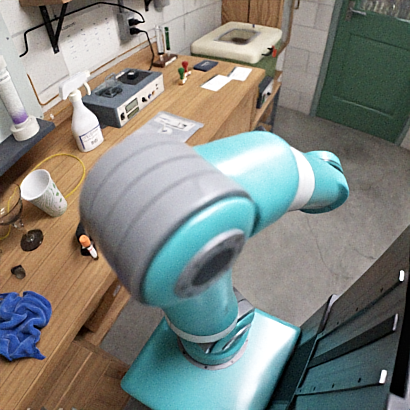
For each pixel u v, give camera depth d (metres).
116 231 0.131
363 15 1.578
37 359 0.425
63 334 0.458
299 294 1.392
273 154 0.185
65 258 0.560
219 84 1.007
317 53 1.966
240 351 0.523
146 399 0.466
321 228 1.646
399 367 0.268
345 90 2.087
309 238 1.605
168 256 0.122
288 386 0.411
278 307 1.354
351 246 1.559
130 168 0.139
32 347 0.412
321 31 1.814
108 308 1.186
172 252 0.122
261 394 0.468
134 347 1.241
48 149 0.796
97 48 0.902
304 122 2.348
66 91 0.623
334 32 1.763
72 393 0.568
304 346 0.459
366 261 1.490
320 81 2.124
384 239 1.578
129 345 1.246
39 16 0.643
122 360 1.199
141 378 0.491
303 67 2.116
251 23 1.621
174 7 1.193
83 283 0.525
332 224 1.663
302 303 1.360
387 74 1.801
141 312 1.353
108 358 0.752
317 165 0.265
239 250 0.162
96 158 0.757
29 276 0.531
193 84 1.014
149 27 1.106
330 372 0.281
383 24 1.555
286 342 0.531
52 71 0.776
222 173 0.153
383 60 1.740
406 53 1.617
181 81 0.998
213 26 1.631
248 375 0.493
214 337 0.310
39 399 0.449
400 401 0.145
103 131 0.838
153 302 0.142
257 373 0.494
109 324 1.150
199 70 1.092
